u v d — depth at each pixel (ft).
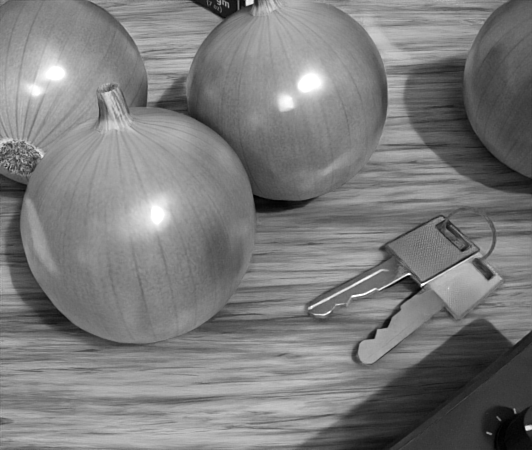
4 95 0.834
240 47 0.808
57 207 0.688
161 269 0.664
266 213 0.942
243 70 0.794
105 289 0.674
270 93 0.776
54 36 0.839
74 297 0.699
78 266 0.675
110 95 0.699
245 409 0.760
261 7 0.820
